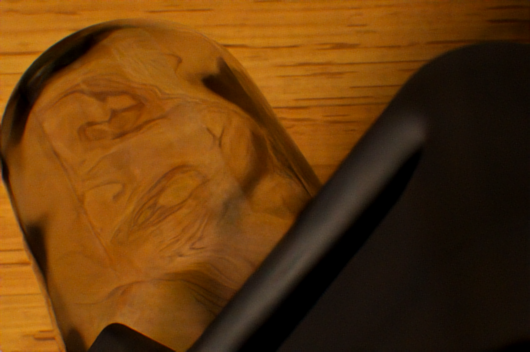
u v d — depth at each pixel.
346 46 0.361
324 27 0.361
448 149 0.055
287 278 0.068
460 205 0.053
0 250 0.362
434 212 0.053
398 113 0.059
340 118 0.363
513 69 0.057
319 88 0.362
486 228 0.051
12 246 0.362
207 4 0.359
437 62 0.059
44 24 0.357
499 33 0.363
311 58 0.361
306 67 0.361
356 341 0.055
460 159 0.054
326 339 0.057
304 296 0.069
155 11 0.358
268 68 0.361
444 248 0.052
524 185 0.052
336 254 0.065
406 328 0.052
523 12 0.363
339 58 0.361
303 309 0.070
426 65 0.060
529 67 0.058
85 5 0.357
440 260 0.052
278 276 0.068
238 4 0.359
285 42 0.360
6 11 0.356
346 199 0.062
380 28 0.361
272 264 0.068
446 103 0.057
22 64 0.358
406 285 0.053
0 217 0.361
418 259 0.053
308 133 0.363
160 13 0.358
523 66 0.058
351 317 0.056
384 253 0.055
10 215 0.361
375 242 0.056
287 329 0.072
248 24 0.360
